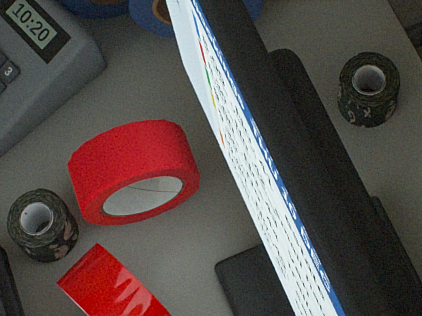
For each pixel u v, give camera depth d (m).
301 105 0.593
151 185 0.963
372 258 0.554
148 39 1.045
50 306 0.947
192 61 0.770
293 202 0.514
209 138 0.996
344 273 0.486
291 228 0.564
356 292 0.482
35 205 0.938
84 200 0.892
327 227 0.496
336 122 0.988
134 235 0.965
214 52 0.585
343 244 0.492
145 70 1.032
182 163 0.890
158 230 0.965
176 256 0.953
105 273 0.851
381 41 1.016
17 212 0.933
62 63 0.972
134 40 1.047
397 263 0.554
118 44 1.047
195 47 0.695
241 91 0.540
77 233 0.965
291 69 0.604
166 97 1.018
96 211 0.911
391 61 0.950
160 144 0.886
